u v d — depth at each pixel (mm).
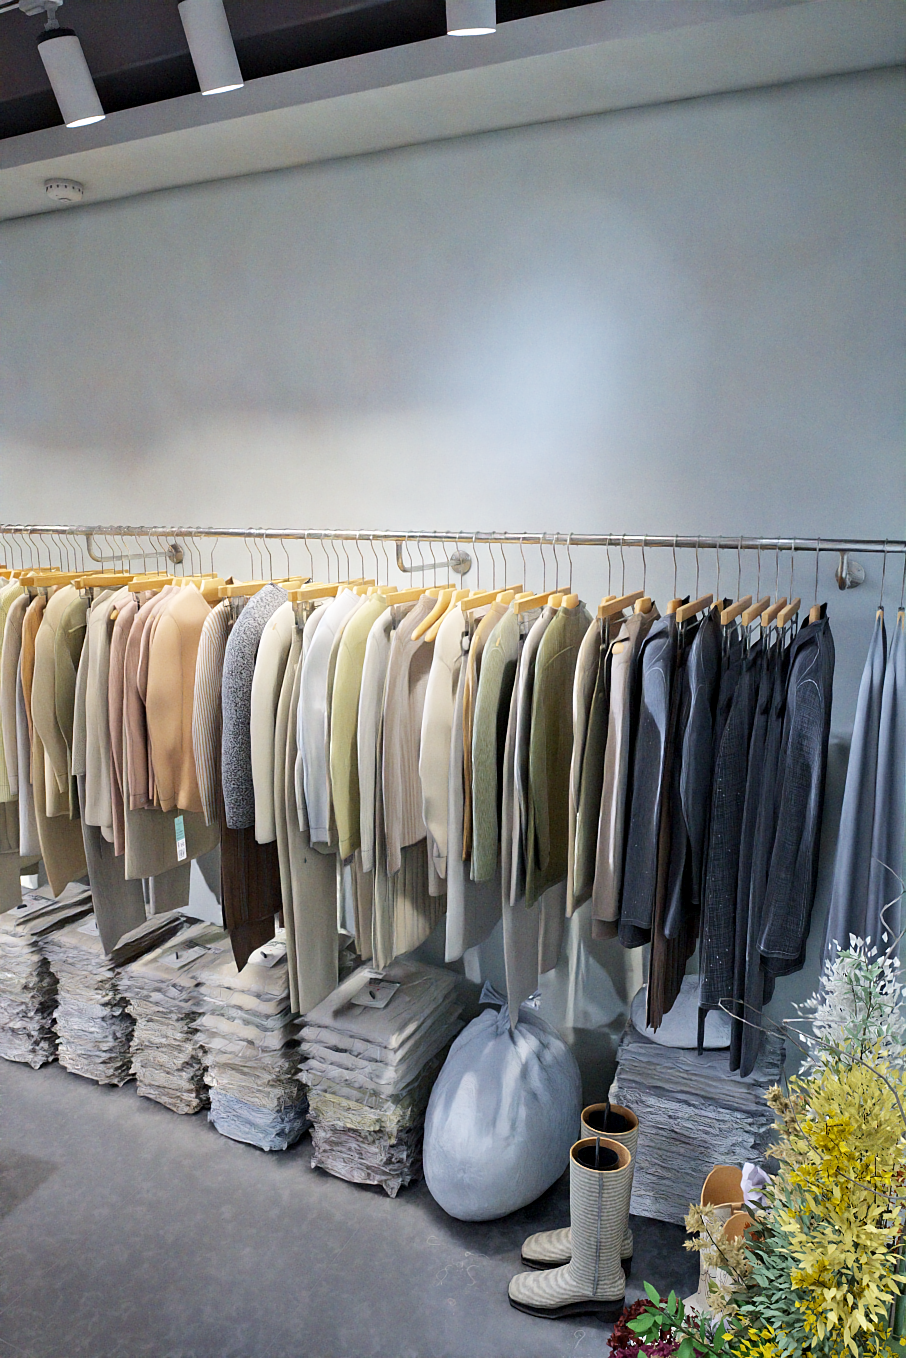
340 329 2621
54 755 2554
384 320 2560
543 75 2021
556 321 2363
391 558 2684
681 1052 2282
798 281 2115
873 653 1664
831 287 2089
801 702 1724
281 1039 2553
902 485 2101
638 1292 2143
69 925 3093
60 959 2913
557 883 2179
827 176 2051
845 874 1708
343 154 2497
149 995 2778
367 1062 2433
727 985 1867
